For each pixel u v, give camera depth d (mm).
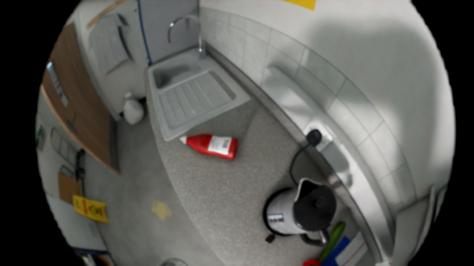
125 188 1161
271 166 539
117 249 621
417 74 77
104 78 1035
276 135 610
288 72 470
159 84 932
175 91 718
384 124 229
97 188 1013
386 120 223
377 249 220
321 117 392
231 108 667
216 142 518
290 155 566
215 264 892
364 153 321
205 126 611
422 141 104
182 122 618
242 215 439
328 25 246
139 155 1410
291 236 397
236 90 728
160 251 859
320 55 331
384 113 224
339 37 243
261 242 386
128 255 650
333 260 305
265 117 654
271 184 503
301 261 331
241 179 507
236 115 650
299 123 483
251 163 541
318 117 395
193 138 535
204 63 852
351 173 345
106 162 987
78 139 525
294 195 300
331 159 410
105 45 700
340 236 339
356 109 303
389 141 223
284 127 634
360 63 233
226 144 508
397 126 191
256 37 499
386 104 209
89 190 926
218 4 555
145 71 826
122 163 1314
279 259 344
